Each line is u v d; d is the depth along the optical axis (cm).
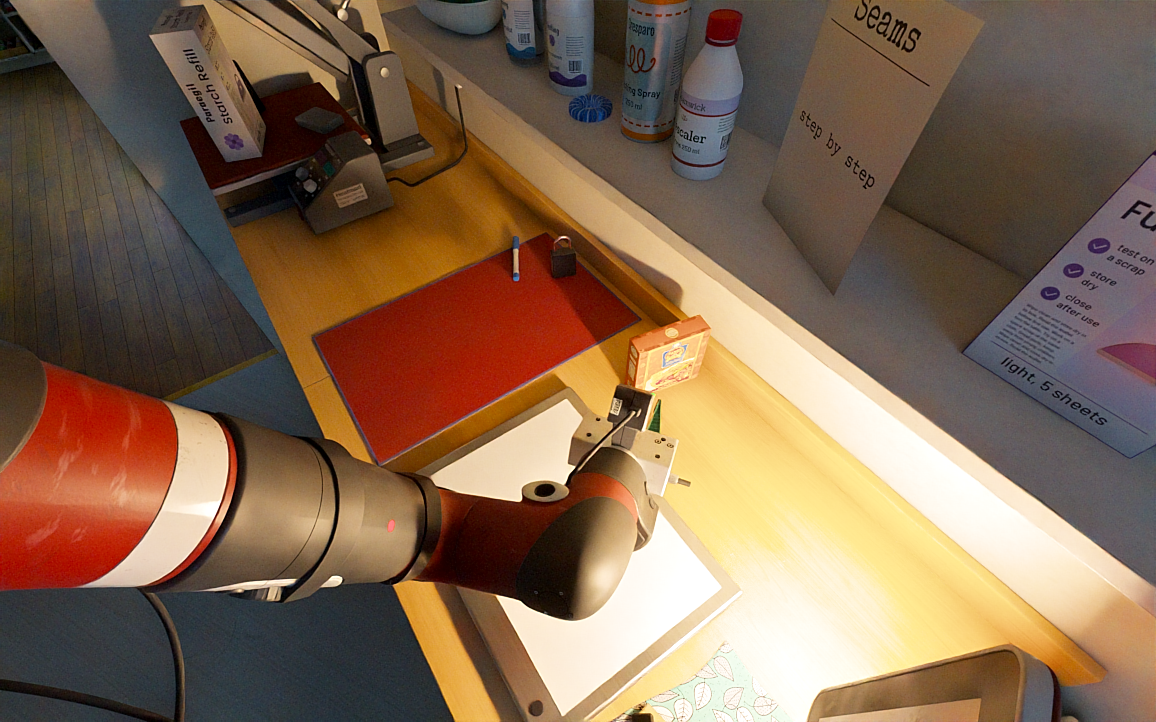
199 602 151.6
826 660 63.3
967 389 38.3
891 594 67.8
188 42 98.5
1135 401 32.6
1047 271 33.1
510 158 122.3
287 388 199.4
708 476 78.9
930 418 36.9
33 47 397.7
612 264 101.7
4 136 331.2
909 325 42.4
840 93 39.1
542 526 42.4
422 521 40.2
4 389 17.0
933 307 43.5
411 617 67.7
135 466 20.4
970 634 64.7
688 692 61.6
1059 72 37.6
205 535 23.4
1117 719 58.9
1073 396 35.4
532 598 41.0
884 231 49.9
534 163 113.3
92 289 237.9
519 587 41.4
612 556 41.6
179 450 22.3
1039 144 40.5
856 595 67.8
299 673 139.5
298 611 149.3
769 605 67.4
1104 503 32.7
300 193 114.3
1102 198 38.9
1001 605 62.3
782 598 67.9
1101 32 35.0
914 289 44.9
